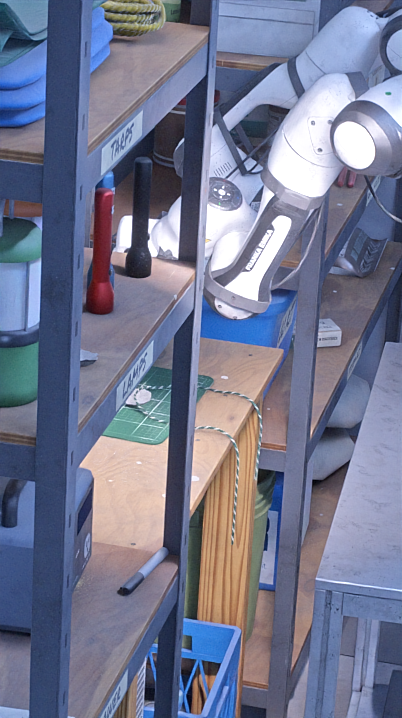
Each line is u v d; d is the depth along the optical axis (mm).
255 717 4210
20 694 2643
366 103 2899
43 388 2277
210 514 3933
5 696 2636
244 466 3880
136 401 3533
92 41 2464
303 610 4392
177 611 2996
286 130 3051
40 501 2328
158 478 3315
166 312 2677
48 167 2183
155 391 3615
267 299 3188
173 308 2712
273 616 4363
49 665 2402
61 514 2327
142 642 2813
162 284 2750
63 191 2188
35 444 2308
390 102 2908
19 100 2239
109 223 2605
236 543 3941
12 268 2314
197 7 2706
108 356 2520
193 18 2713
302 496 3957
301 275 3791
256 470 3632
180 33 2669
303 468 3928
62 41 2130
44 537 2343
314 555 4617
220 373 3710
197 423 3512
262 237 3105
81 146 2180
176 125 4221
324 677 3052
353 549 3083
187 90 2614
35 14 2417
